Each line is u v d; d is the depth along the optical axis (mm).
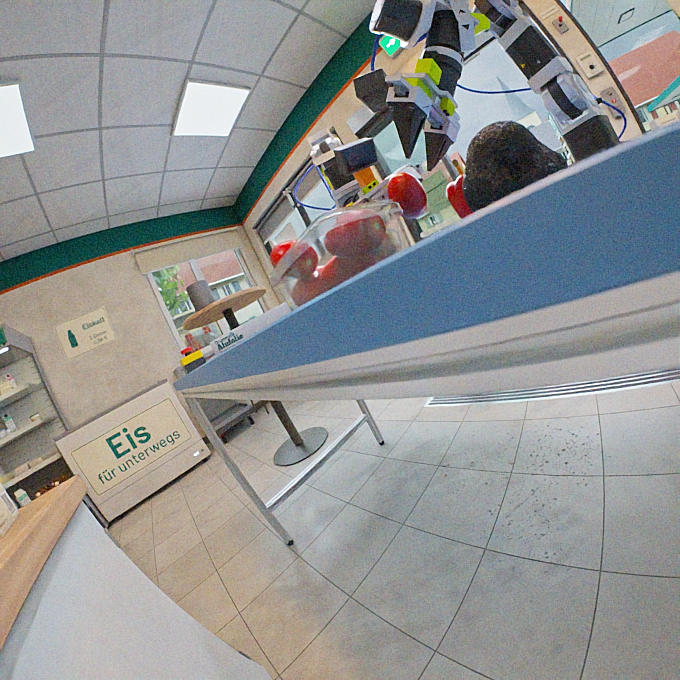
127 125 1437
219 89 1558
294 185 2704
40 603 96
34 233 1673
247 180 3153
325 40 1497
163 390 2036
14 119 753
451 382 94
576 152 339
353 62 1629
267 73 1641
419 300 79
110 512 1484
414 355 101
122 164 1754
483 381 84
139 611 217
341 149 367
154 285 2743
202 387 445
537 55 279
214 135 2041
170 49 1056
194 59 1219
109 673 95
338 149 373
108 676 91
